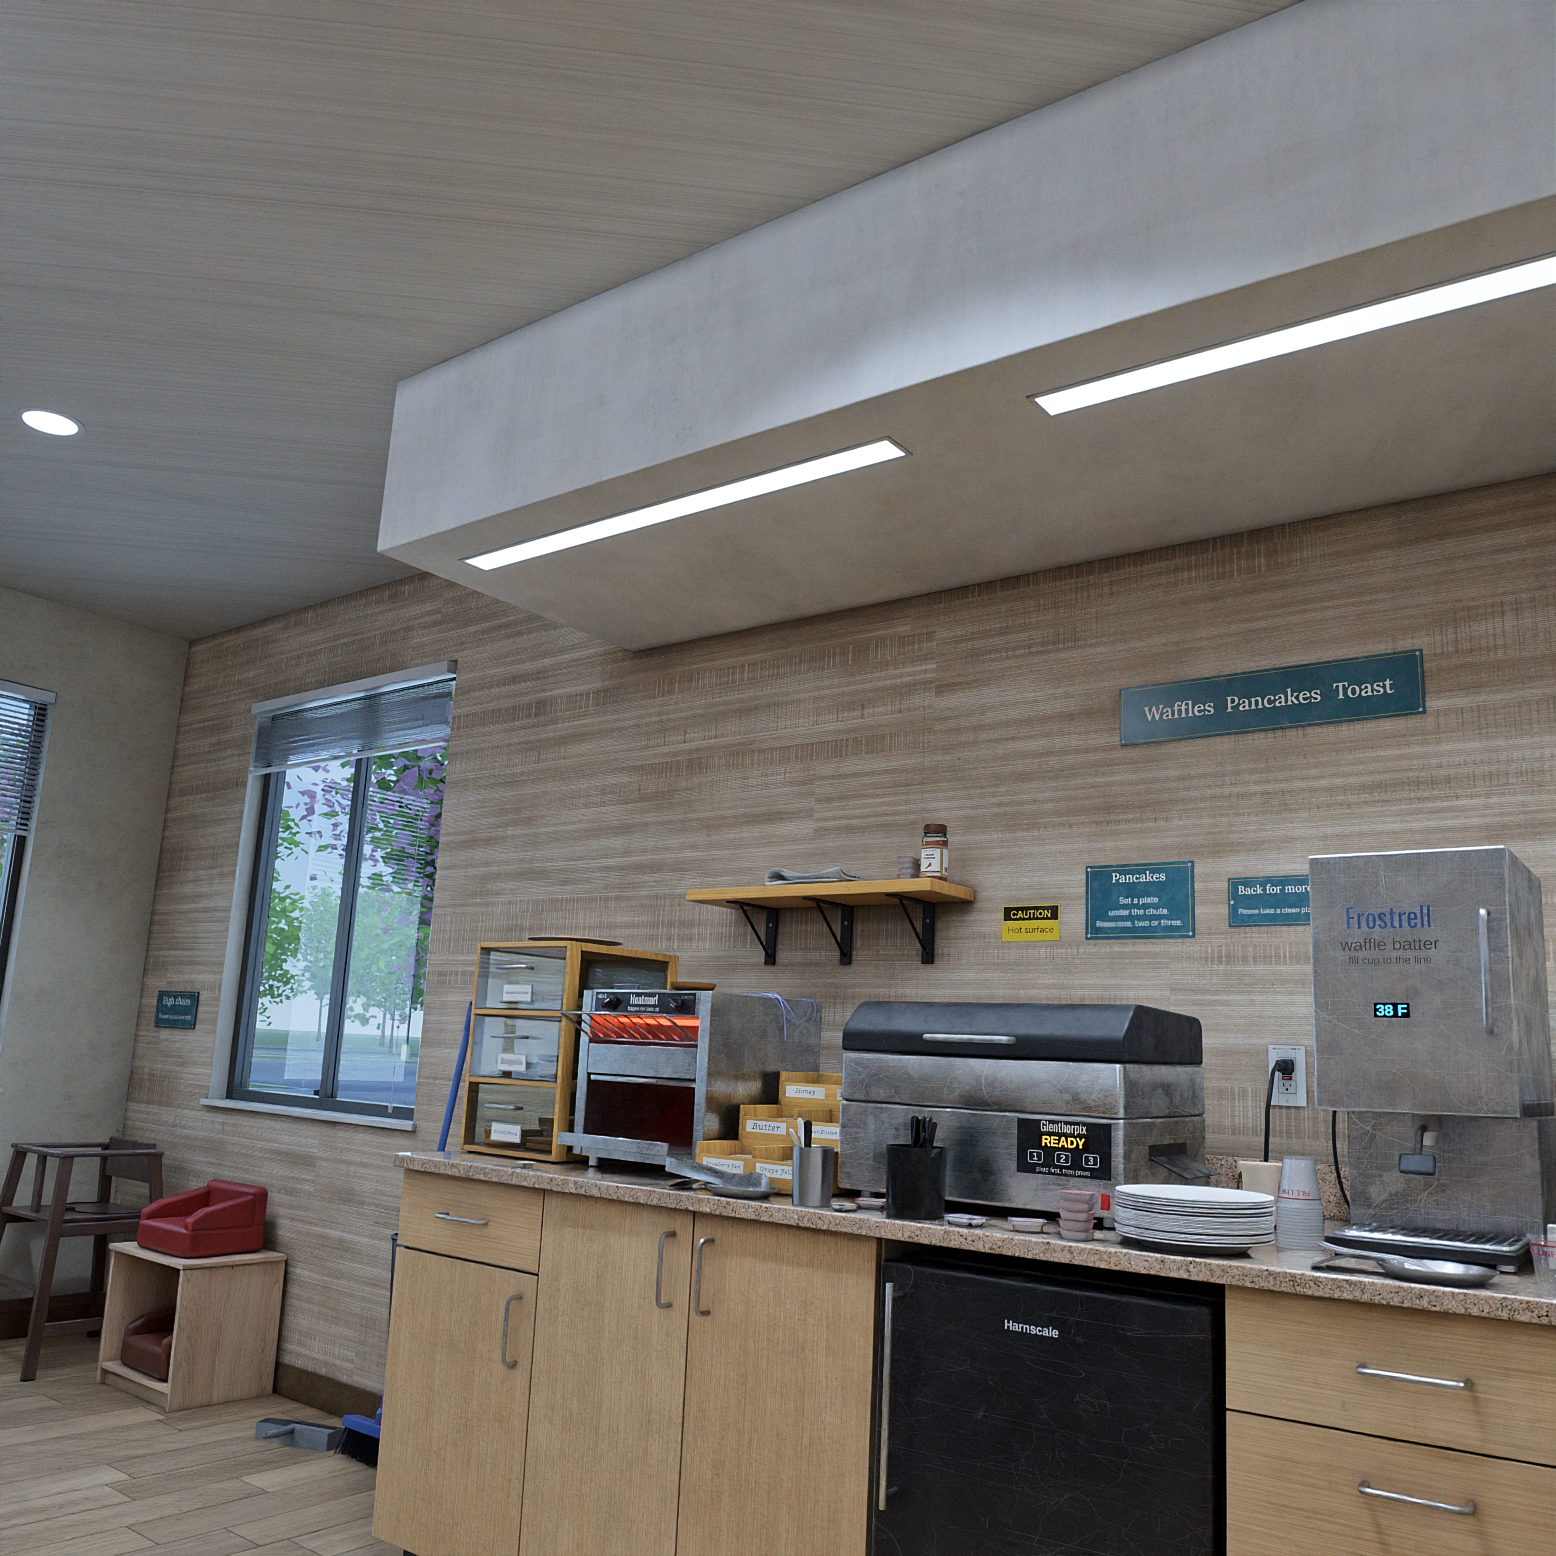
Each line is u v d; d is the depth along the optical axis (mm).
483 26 2053
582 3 1999
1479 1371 1612
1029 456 2472
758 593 3283
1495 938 1845
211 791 5114
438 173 2418
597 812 3782
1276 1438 1739
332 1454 3598
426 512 3024
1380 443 2344
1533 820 2330
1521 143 1687
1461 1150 1985
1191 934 2668
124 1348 4130
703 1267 2366
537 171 2403
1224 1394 1838
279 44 2104
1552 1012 2254
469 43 2091
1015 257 2149
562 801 3880
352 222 2577
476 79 2171
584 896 3750
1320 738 2588
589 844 3777
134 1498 3153
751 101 2198
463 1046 3879
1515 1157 1939
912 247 2288
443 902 4124
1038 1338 1952
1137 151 2045
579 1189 2543
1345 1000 1952
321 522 4122
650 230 2567
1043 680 2989
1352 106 1840
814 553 3004
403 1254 2861
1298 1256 1880
